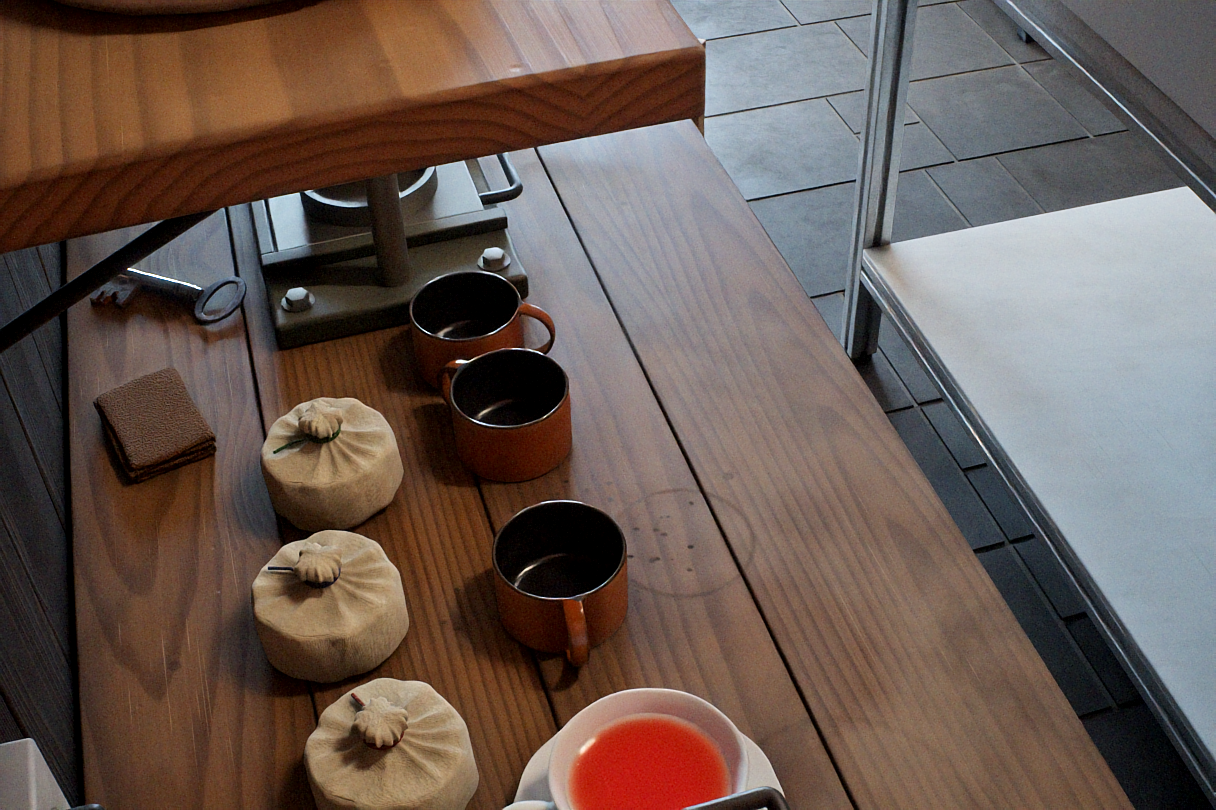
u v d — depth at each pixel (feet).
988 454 6.092
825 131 9.172
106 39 1.427
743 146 9.068
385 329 3.673
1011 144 9.006
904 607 2.950
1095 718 5.832
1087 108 9.311
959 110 9.322
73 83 1.363
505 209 4.045
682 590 3.006
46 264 3.730
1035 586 6.369
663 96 1.381
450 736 2.572
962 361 6.337
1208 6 3.907
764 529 3.125
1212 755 4.785
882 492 3.193
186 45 1.408
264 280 3.845
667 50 1.359
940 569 3.022
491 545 3.118
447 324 3.636
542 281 3.796
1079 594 5.529
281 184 1.325
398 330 3.668
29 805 1.929
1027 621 6.213
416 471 3.292
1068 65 4.803
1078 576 5.509
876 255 6.926
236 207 4.108
